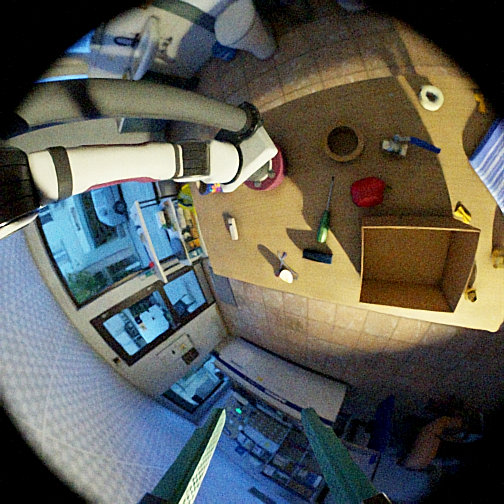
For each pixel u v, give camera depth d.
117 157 0.106
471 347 0.541
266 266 0.661
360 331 1.380
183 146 0.206
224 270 0.880
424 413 0.944
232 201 0.609
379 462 1.168
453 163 0.137
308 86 0.665
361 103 0.203
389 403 1.282
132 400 1.355
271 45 0.494
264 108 0.941
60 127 0.565
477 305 0.178
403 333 1.055
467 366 0.565
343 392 1.695
